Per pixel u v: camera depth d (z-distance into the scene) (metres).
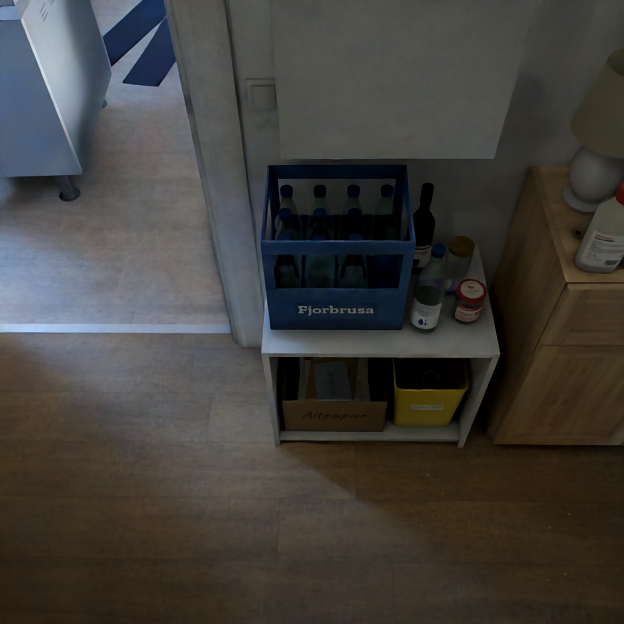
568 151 1.603
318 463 2.033
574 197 1.524
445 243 1.859
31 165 2.661
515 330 1.751
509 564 1.829
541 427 1.905
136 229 2.712
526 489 1.966
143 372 2.260
